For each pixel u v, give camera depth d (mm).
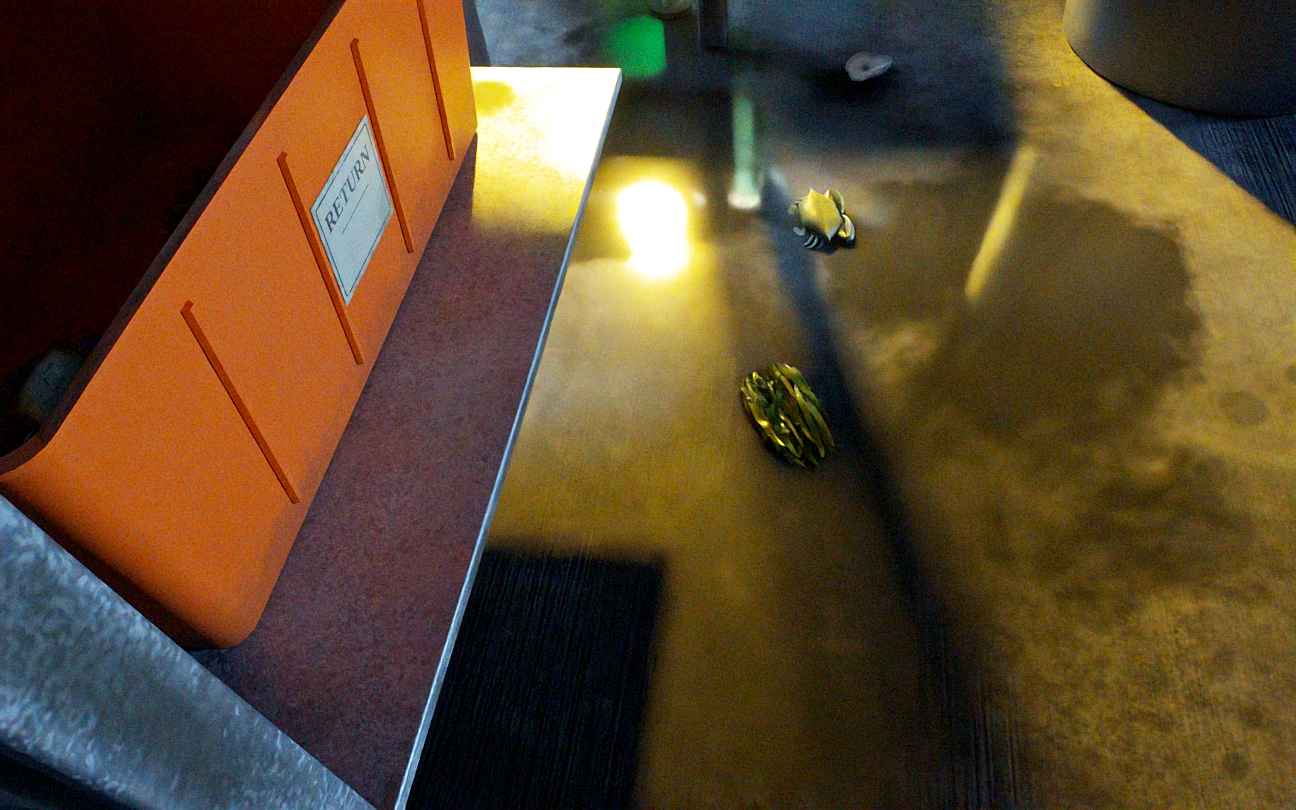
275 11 843
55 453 379
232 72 897
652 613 862
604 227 1214
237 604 544
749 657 828
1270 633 803
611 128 1348
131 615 223
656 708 806
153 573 466
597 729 802
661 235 1194
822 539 896
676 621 855
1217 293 1053
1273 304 1035
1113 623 822
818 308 1089
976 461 937
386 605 578
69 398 382
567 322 1111
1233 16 1140
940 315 1065
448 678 843
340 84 591
